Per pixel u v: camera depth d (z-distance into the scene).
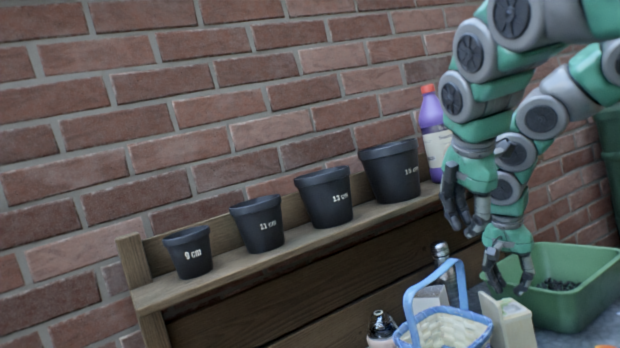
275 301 0.938
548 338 0.901
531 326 0.850
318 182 0.855
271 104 0.994
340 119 1.085
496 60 0.433
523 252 0.785
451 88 0.518
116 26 0.840
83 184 0.800
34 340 0.754
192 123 0.903
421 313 0.902
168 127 0.881
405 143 0.939
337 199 0.870
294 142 1.020
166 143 0.876
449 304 1.055
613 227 1.677
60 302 0.774
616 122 1.476
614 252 1.003
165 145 0.875
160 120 0.874
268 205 0.797
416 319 0.889
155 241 0.830
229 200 0.934
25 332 0.749
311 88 1.047
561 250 1.114
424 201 0.946
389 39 1.175
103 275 0.811
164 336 0.803
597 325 0.904
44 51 0.781
